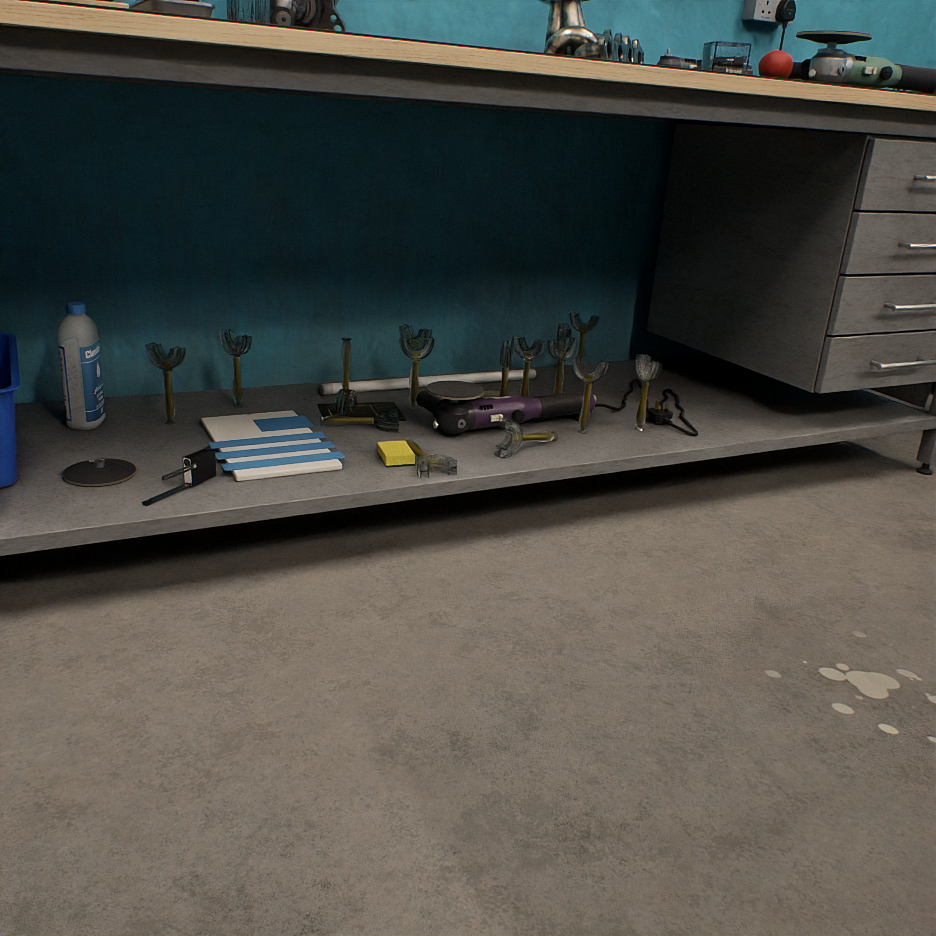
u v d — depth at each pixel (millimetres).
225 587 1562
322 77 1311
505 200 2303
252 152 1988
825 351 1994
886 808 1145
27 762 1126
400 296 2271
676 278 2415
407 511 1907
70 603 1481
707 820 1105
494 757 1190
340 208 2121
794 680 1403
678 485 2145
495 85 1432
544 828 1076
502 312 2420
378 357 2305
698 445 1941
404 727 1236
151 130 1883
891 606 1648
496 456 1800
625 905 977
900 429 2206
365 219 2157
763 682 1393
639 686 1362
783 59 1735
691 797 1142
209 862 996
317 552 1706
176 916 928
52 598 1492
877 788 1180
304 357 2216
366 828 1058
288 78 1291
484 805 1105
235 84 1263
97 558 1630
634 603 1599
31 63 1147
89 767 1124
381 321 2272
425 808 1094
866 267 1941
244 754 1165
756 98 1664
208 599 1521
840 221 1917
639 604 1597
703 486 2149
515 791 1132
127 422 1851
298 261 2122
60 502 1472
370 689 1313
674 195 2385
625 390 2312
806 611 1611
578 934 938
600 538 1842
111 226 1915
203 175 1960
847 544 1891
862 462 2383
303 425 1863
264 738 1197
